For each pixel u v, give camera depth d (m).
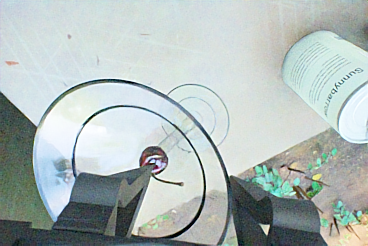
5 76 0.343
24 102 0.362
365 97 0.324
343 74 0.334
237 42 0.383
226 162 0.485
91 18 0.331
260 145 0.482
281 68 0.417
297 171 1.888
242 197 0.188
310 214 0.146
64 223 0.130
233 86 0.415
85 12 0.327
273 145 0.488
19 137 0.581
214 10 0.356
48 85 0.358
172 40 0.363
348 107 0.327
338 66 0.343
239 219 0.191
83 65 0.355
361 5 0.396
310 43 0.387
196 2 0.347
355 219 2.207
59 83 0.359
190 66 0.385
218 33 0.371
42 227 0.515
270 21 0.379
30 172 0.557
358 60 0.338
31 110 0.369
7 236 0.122
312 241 0.138
